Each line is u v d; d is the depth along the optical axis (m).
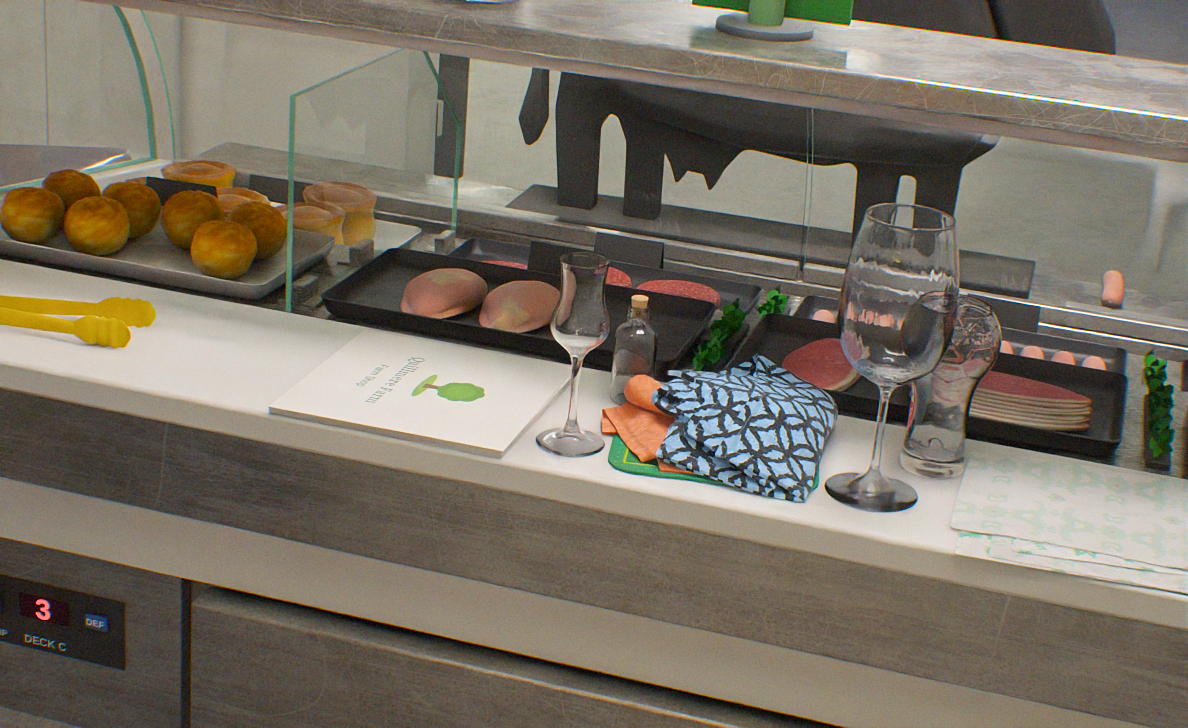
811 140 2.365
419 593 1.700
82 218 1.993
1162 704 1.528
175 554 1.764
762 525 1.535
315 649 1.723
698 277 2.267
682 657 1.643
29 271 1.927
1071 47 2.262
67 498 1.779
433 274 1.966
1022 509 1.567
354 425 1.619
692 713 1.637
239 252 1.964
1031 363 1.913
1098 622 1.522
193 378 1.697
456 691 1.694
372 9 1.693
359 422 1.616
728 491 1.564
